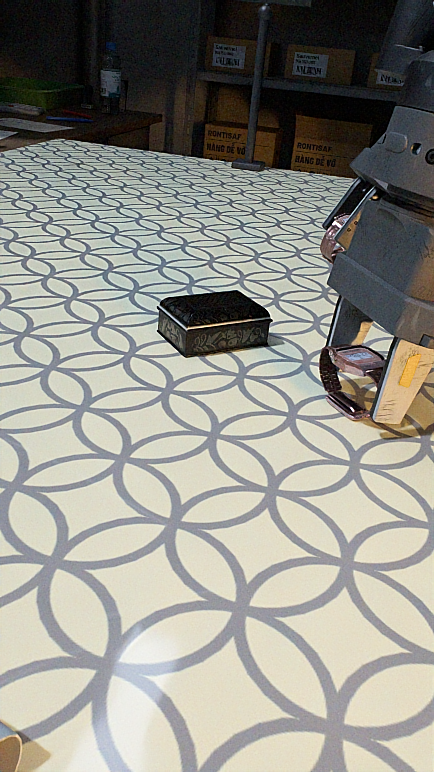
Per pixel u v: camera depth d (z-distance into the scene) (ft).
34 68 8.495
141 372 1.591
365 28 8.903
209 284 2.214
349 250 1.447
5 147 4.657
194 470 1.249
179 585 0.984
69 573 0.985
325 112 9.126
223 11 9.108
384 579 1.037
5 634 0.879
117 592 0.961
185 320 1.663
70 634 0.888
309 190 3.871
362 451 1.365
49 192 3.196
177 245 2.594
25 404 1.408
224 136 8.852
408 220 1.256
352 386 1.630
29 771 0.724
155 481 1.207
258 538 1.094
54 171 3.661
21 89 6.632
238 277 2.310
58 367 1.574
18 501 1.122
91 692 0.814
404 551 1.100
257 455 1.315
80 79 9.832
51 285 2.064
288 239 2.834
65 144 4.518
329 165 8.702
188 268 2.348
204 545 1.067
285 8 9.018
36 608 0.922
